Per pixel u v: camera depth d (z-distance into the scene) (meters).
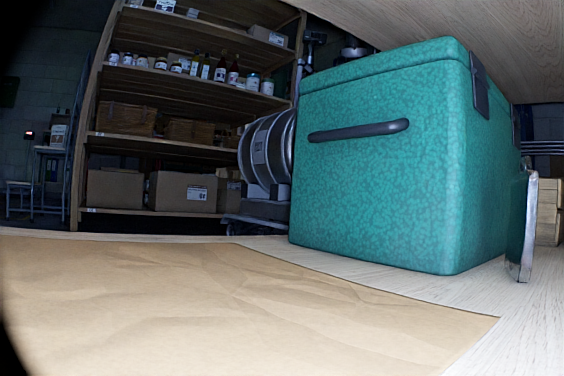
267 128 1.385
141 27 1.569
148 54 2.001
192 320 0.162
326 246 0.454
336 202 0.445
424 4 0.601
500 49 0.726
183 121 1.736
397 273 0.338
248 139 1.486
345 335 0.166
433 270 0.328
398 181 0.371
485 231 0.384
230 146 2.020
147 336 0.128
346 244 0.426
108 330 0.121
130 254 0.298
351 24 0.745
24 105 2.728
